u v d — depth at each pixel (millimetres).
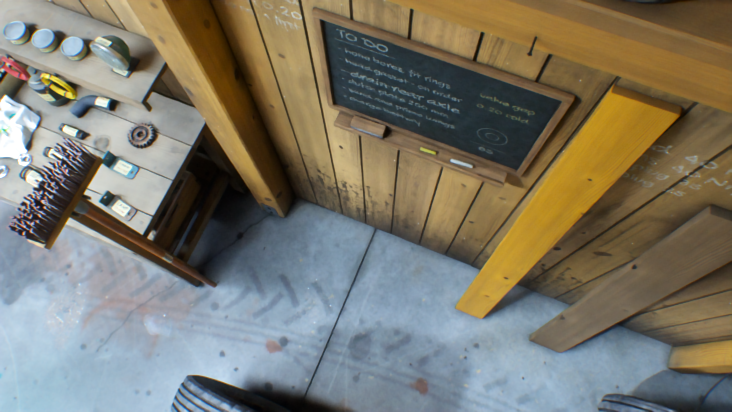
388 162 2082
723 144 1200
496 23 929
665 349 2776
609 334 2809
